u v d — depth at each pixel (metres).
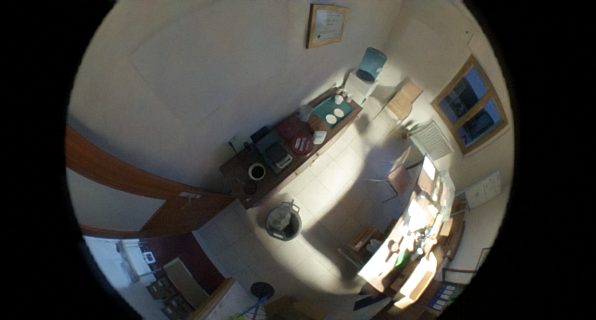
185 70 0.369
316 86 1.230
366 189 1.754
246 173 1.037
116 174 0.205
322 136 1.049
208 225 1.478
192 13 0.209
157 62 0.248
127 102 0.223
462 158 1.039
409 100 1.722
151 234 0.579
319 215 1.615
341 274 1.221
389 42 1.397
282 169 1.036
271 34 0.507
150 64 0.229
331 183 1.797
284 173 1.047
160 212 0.574
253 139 0.897
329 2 0.467
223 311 0.504
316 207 1.660
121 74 0.141
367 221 1.553
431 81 1.170
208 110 0.613
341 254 1.366
